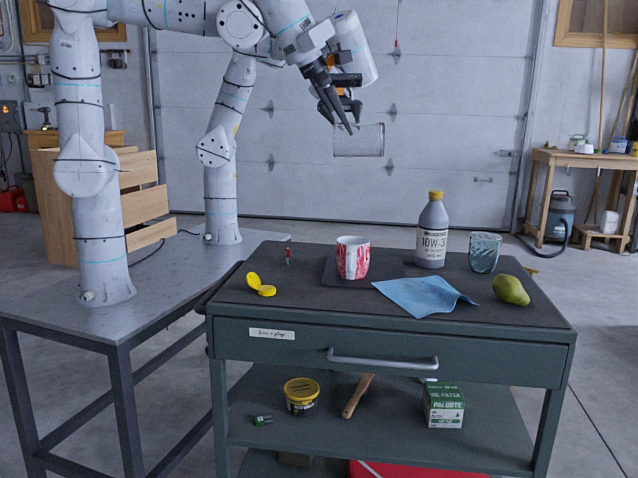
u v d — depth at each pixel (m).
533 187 4.460
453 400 1.148
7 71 4.932
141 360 2.242
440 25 4.211
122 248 1.270
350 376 1.384
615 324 2.741
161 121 4.816
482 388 1.339
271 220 4.935
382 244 4.198
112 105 4.852
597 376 2.199
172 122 4.805
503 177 4.534
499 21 4.137
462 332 0.951
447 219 1.218
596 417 1.902
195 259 1.629
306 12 0.980
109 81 4.819
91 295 1.229
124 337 1.095
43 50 4.813
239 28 0.976
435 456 1.073
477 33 4.190
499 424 1.187
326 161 4.717
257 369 1.408
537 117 4.381
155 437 1.732
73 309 1.220
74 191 1.099
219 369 1.055
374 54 4.359
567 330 0.929
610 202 4.328
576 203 4.563
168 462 1.340
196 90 4.675
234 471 1.584
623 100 4.189
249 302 1.013
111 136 4.653
